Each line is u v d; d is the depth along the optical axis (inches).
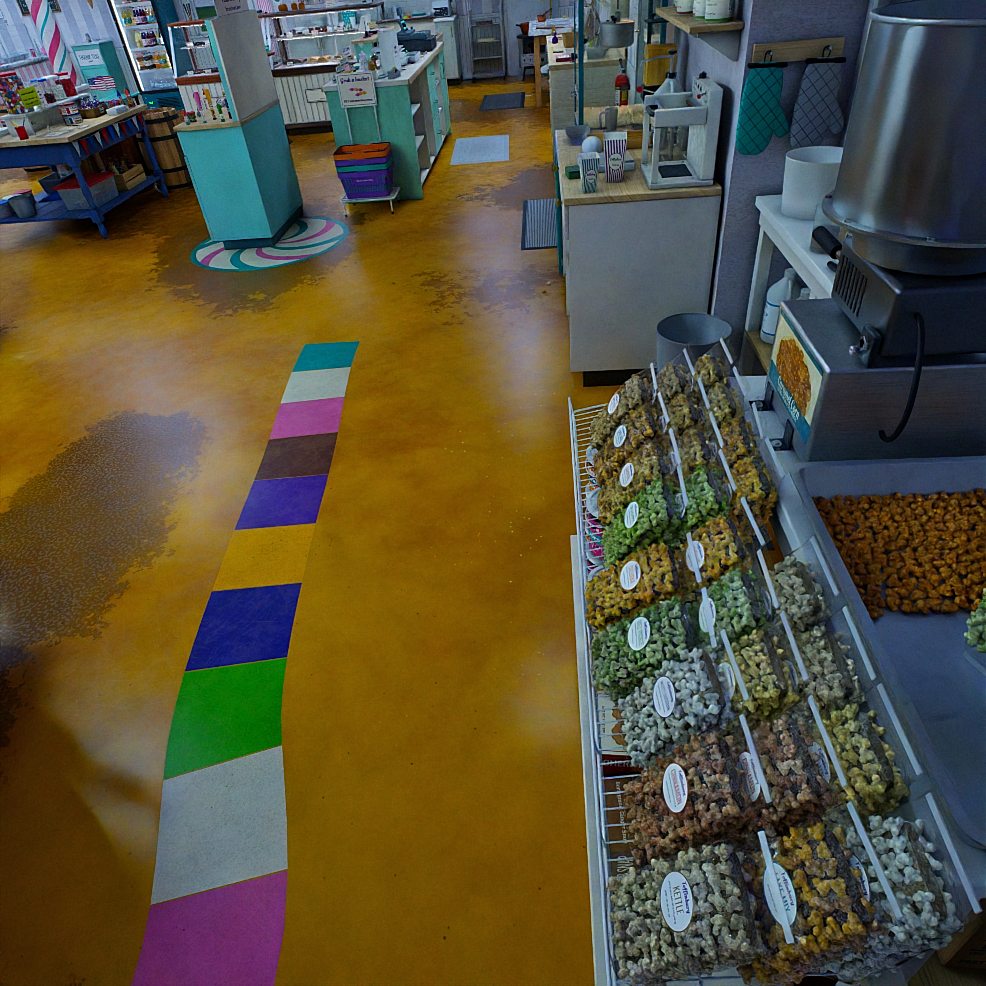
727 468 50.75
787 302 54.83
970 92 36.01
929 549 43.75
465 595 90.89
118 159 267.29
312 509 107.79
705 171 106.56
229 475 116.95
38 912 63.91
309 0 422.33
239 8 191.04
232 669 84.32
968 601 40.99
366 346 151.61
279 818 69.08
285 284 185.16
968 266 42.49
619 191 109.43
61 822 70.63
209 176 198.03
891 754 33.59
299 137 341.79
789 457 53.51
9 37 445.81
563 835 65.56
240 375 145.57
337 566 97.22
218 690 82.02
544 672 80.33
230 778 72.94
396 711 77.80
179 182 272.89
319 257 199.97
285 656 85.25
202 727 78.17
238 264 200.77
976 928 44.99
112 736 78.22
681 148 125.56
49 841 69.16
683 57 135.86
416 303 168.02
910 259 43.27
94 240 231.48
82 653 88.33
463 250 194.84
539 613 87.44
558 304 160.87
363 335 156.16
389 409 129.75
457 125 333.69
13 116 214.21
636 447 61.45
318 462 117.81
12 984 59.43
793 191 93.62
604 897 36.65
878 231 42.12
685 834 35.33
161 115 259.40
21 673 86.54
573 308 120.35
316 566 97.57
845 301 50.46
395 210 230.73
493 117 342.06
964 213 39.18
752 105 95.80
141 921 62.58
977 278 42.89
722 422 59.00
